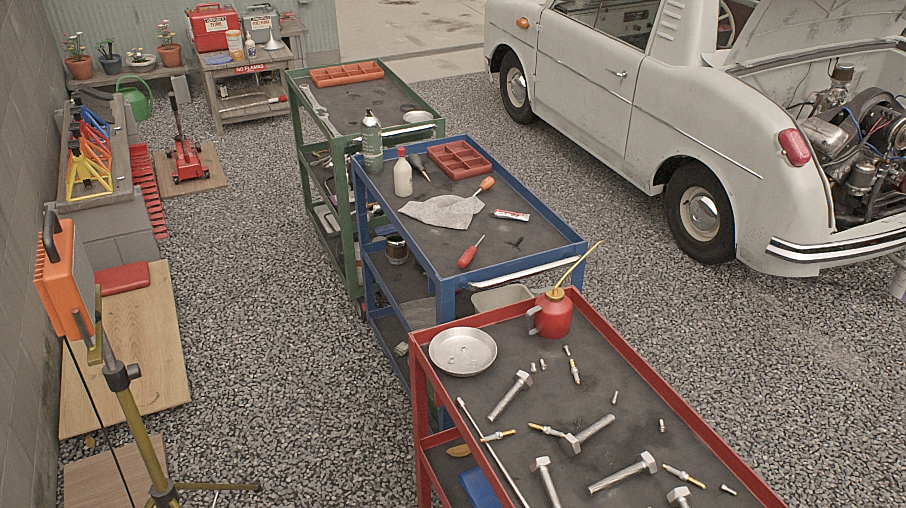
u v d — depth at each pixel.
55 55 4.479
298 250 3.285
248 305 2.931
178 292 3.013
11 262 2.299
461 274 1.659
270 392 2.508
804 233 2.547
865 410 2.419
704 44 2.873
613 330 1.487
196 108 4.773
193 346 2.720
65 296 1.108
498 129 4.446
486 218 1.951
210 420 2.394
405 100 2.699
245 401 2.476
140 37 4.855
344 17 6.665
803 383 2.532
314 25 5.313
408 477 2.195
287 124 4.530
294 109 2.987
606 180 3.866
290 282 3.077
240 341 2.741
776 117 2.541
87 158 2.893
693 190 3.121
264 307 2.929
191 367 2.617
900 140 2.701
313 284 3.054
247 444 2.312
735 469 1.215
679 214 3.194
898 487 2.158
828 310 2.888
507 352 1.485
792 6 2.738
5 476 1.760
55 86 4.155
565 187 3.798
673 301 2.948
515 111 4.459
